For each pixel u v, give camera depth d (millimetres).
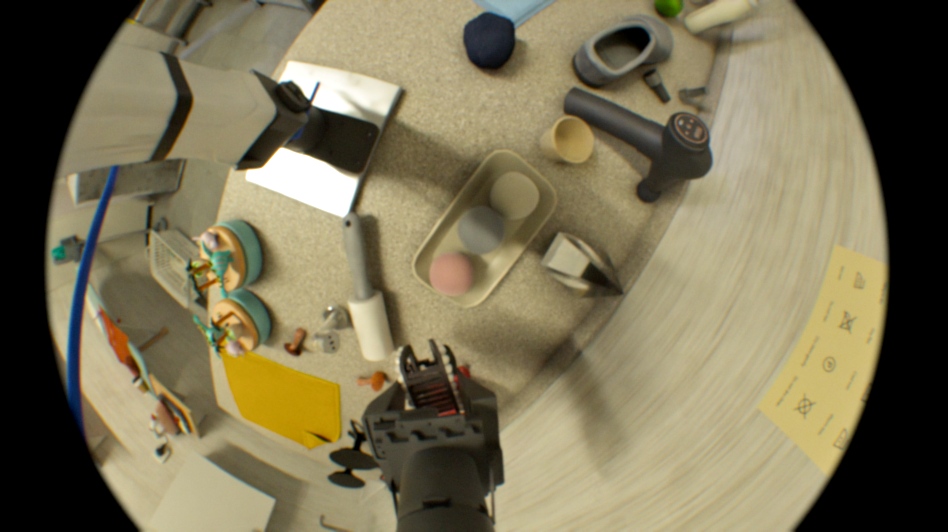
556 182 322
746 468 72
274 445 831
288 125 145
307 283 331
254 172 253
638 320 311
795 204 110
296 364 378
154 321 694
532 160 309
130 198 587
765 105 144
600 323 364
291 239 307
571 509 206
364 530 595
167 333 743
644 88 278
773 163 144
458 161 301
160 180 682
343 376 395
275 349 364
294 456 858
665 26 189
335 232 313
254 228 292
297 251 314
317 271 327
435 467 116
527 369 428
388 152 288
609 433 247
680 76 266
